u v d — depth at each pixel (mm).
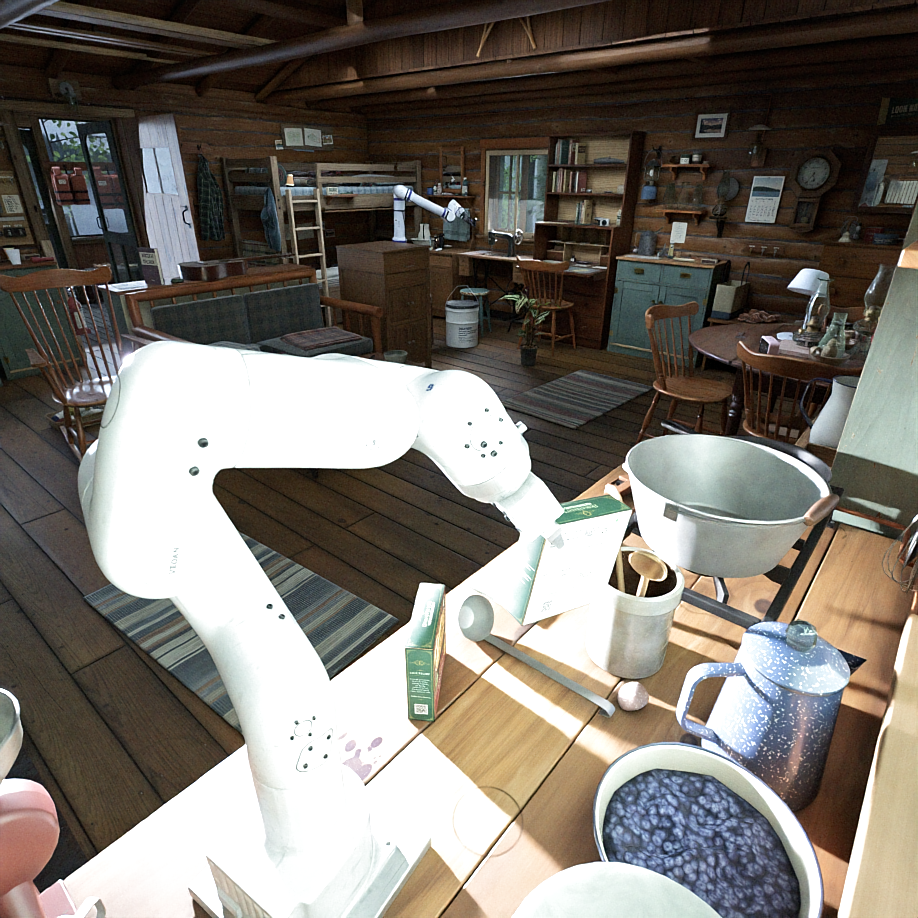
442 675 855
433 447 474
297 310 4523
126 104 5191
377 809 659
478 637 923
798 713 620
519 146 5895
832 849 637
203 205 5833
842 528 1218
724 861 577
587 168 5528
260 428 361
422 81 4791
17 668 2008
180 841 641
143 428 327
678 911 407
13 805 478
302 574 2463
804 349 2916
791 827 588
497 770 720
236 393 349
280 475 3294
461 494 3112
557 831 653
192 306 3902
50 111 4760
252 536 2742
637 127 5143
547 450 3613
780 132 4492
